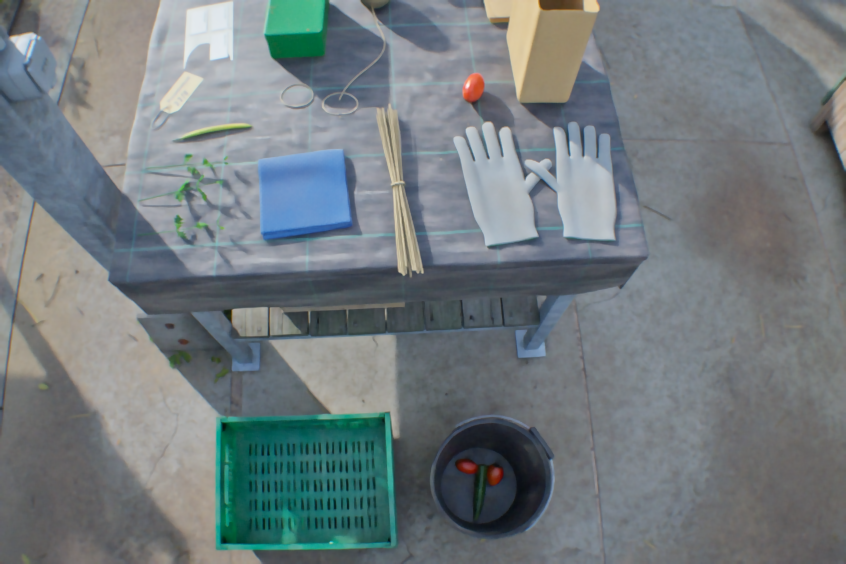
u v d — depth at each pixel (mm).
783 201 1948
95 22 2244
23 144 862
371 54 1168
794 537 1553
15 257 1868
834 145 2042
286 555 1561
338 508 1462
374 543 1304
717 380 1728
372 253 1016
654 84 2115
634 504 1606
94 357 1753
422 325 1531
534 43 973
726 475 1627
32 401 1700
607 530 1582
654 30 2214
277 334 1522
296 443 1518
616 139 1100
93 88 2118
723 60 2170
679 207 1933
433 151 1087
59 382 1723
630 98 2089
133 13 2252
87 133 2043
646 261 1864
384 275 1033
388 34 1186
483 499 1597
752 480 1618
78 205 1051
